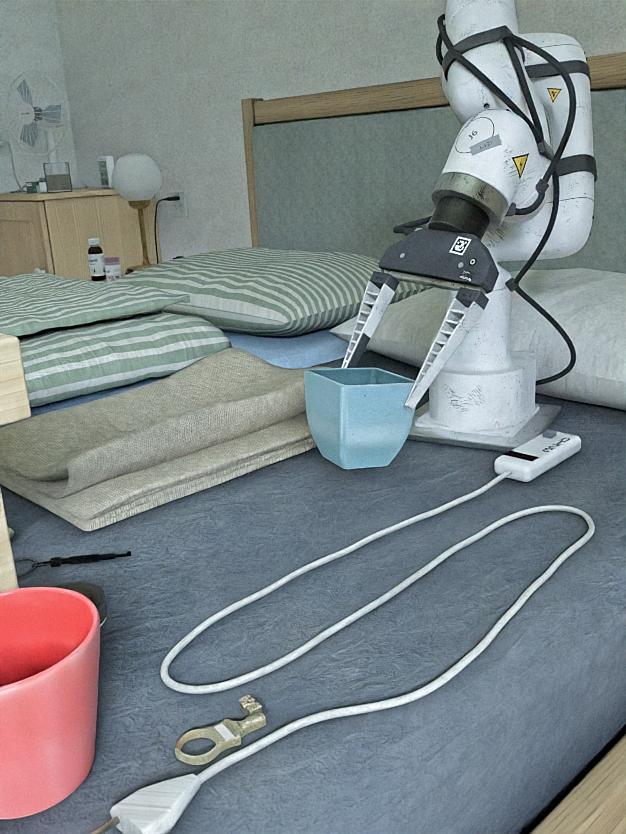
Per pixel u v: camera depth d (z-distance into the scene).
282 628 0.630
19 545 0.793
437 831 0.521
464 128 0.819
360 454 0.778
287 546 0.767
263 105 2.210
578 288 1.213
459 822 0.538
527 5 1.651
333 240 2.110
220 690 0.554
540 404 1.105
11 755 0.431
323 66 2.092
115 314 1.341
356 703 0.538
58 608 0.508
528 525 0.775
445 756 0.520
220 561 0.744
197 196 2.621
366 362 1.425
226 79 2.379
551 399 1.161
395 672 0.567
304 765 0.484
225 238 2.567
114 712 0.541
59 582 0.718
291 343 1.602
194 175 2.605
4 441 0.953
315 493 0.877
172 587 0.702
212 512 0.842
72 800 0.467
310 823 0.454
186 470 0.881
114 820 0.439
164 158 2.702
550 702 0.601
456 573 0.694
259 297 1.585
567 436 0.939
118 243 2.707
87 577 0.724
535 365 1.054
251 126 2.258
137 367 1.299
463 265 0.780
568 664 0.616
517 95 0.846
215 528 0.808
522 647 0.599
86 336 1.307
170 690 0.561
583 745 0.654
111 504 0.814
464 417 1.006
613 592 0.673
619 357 1.029
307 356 1.522
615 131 1.506
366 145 1.952
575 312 1.123
